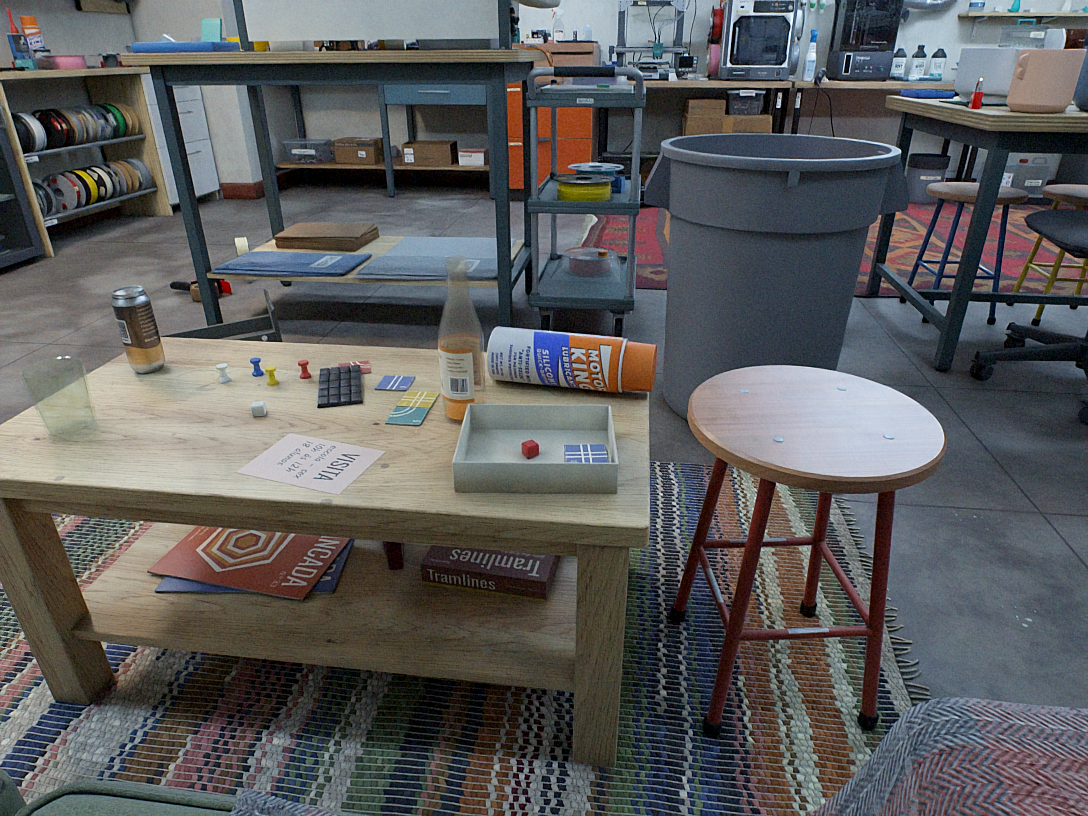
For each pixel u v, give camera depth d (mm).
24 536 927
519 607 1056
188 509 828
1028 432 1823
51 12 3798
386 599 1072
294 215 4326
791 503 1532
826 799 920
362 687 1088
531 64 2487
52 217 3503
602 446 850
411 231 3916
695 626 1204
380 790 935
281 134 5117
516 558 1098
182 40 4416
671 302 1804
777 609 1239
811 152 1862
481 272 2335
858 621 1211
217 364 1157
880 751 357
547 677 937
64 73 3437
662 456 1722
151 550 1179
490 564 1085
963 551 1388
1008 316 2630
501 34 1985
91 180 3726
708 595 1273
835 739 1001
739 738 1004
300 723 1029
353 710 1050
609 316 2638
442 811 908
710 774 954
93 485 833
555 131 2587
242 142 4657
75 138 3606
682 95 4898
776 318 1619
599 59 4806
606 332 2487
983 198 1934
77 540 1419
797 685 1089
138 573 1126
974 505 1529
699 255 1647
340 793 931
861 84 4215
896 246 3555
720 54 4344
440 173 5338
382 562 1151
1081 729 320
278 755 982
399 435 939
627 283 2275
